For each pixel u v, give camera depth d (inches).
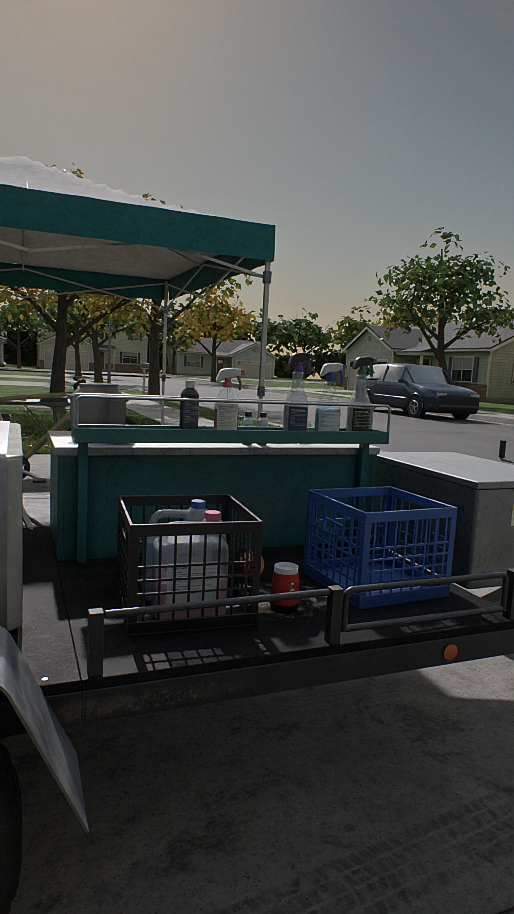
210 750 73.95
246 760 72.41
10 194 134.53
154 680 51.85
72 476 77.52
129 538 56.45
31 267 247.70
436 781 70.41
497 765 73.94
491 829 63.30
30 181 167.30
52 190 161.10
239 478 86.12
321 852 59.08
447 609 68.82
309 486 90.51
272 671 56.00
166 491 82.41
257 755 73.46
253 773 70.14
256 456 86.64
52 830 60.08
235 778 69.12
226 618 60.28
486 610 65.53
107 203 142.29
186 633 59.12
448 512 70.89
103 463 78.74
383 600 68.67
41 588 68.78
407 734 79.40
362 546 66.66
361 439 86.48
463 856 59.51
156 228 147.08
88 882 54.30
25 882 53.96
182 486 83.15
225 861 57.40
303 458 89.49
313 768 71.58
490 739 79.25
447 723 82.43
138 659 53.41
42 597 66.19
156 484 81.75
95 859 56.85
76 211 140.05
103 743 74.22
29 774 68.00
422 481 87.47
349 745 76.39
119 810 63.24
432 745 77.30
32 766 69.36
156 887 54.15
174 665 52.67
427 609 68.51
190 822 62.09
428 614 67.07
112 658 53.35
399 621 61.34
